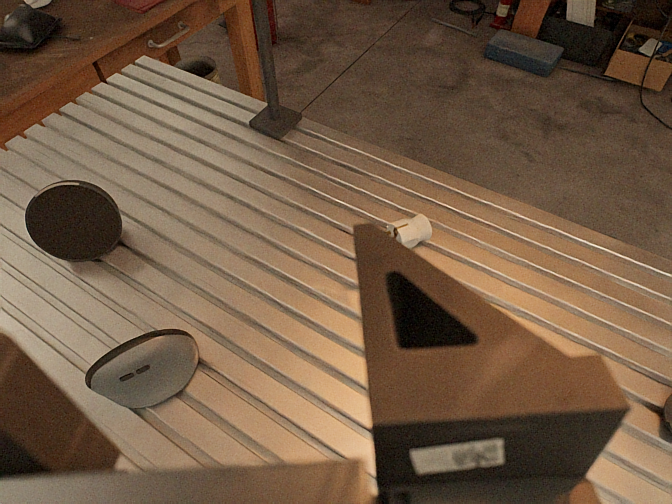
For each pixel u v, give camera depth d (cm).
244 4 139.6
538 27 230.2
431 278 7.4
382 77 227.5
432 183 59.8
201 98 71.7
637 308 47.4
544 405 5.4
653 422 40.4
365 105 213.7
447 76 226.7
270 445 40.0
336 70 232.2
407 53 240.5
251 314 48.0
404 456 6.1
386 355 6.2
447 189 59.1
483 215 55.6
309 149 64.0
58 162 63.3
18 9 95.7
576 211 170.9
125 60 106.4
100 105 71.2
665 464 38.4
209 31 259.3
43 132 67.4
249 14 143.4
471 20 260.2
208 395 42.8
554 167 185.5
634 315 48.2
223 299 49.2
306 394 43.9
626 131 198.1
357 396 42.4
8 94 87.9
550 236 53.4
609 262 51.0
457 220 55.2
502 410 5.4
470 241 54.1
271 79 60.4
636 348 44.7
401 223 50.4
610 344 45.0
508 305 48.3
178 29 115.6
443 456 6.0
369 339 6.5
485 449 5.9
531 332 6.2
